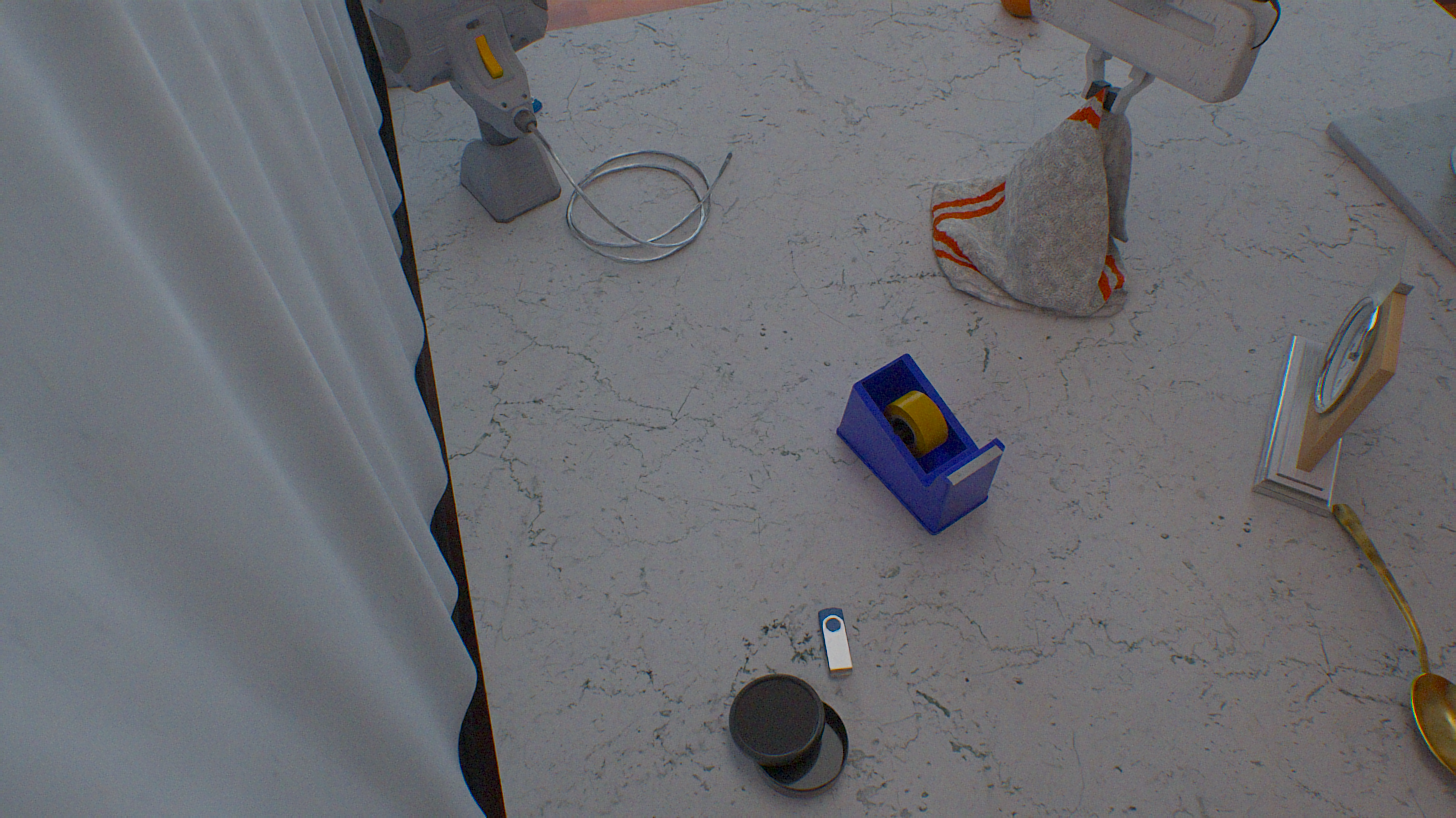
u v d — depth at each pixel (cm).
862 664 81.0
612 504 89.6
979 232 107.5
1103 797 75.0
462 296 103.9
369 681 49.7
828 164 115.2
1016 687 79.8
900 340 100.3
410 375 84.0
